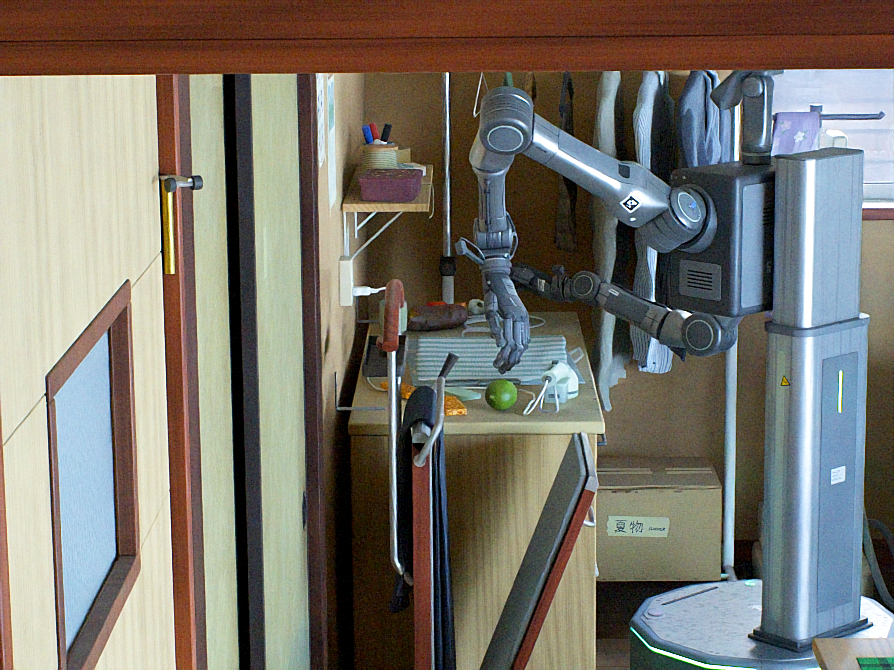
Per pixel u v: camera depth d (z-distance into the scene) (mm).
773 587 4782
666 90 5692
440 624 4193
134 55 1029
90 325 1645
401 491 4086
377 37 1027
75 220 1596
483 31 1026
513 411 4546
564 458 4351
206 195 2758
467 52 1028
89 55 1030
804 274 4637
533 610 4113
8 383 1360
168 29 1027
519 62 1029
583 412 4532
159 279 2026
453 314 5338
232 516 3032
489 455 4477
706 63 1028
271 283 3249
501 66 1029
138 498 1868
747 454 6165
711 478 5802
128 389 1833
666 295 5941
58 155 1531
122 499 1851
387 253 6066
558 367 4566
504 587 4530
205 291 2740
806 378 4660
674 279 4782
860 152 4693
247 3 1024
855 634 4856
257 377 3016
